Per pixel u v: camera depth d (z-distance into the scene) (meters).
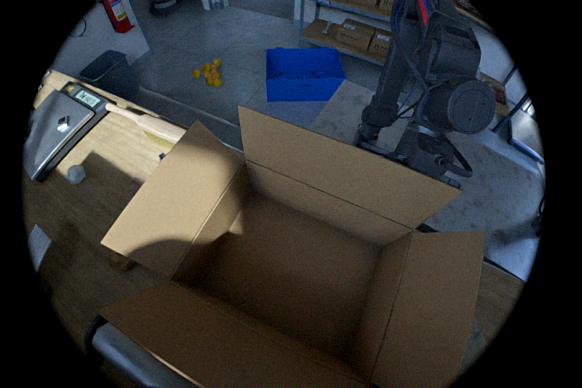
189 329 0.246
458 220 0.575
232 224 0.495
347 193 0.364
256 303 0.425
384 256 0.434
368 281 0.443
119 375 0.358
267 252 0.469
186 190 0.350
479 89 0.224
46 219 0.498
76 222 0.498
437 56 0.270
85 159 0.580
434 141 0.266
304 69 2.013
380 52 1.908
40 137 0.559
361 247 0.474
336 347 0.391
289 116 1.781
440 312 0.256
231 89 1.920
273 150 0.362
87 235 0.484
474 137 1.716
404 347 0.264
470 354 0.350
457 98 0.231
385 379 0.254
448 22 0.273
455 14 0.289
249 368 0.225
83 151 0.592
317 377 0.249
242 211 0.509
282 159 0.370
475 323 0.388
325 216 0.471
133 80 1.832
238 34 2.319
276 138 0.337
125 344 0.330
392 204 0.336
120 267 0.430
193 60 2.116
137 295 0.260
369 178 0.316
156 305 0.259
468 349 0.353
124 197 0.529
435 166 0.250
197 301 0.307
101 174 0.558
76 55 1.506
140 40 1.982
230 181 0.403
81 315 0.405
